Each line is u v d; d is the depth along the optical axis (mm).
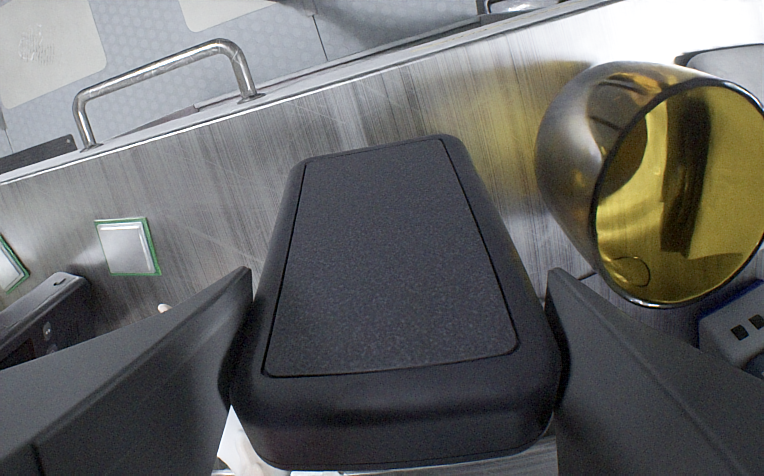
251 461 185
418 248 102
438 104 202
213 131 241
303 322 91
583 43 174
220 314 89
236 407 79
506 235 96
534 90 186
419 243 103
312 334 87
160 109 1327
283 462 78
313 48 1153
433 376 68
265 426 74
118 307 288
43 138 1495
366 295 93
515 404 61
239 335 98
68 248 292
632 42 166
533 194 194
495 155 197
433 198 118
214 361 86
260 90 1176
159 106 1326
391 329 82
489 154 198
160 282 272
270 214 239
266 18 1178
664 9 157
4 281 315
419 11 1051
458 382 66
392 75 206
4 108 1533
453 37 256
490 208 107
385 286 94
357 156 156
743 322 139
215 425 84
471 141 200
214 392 85
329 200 135
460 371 67
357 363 77
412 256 100
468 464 205
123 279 281
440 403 65
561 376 69
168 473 67
